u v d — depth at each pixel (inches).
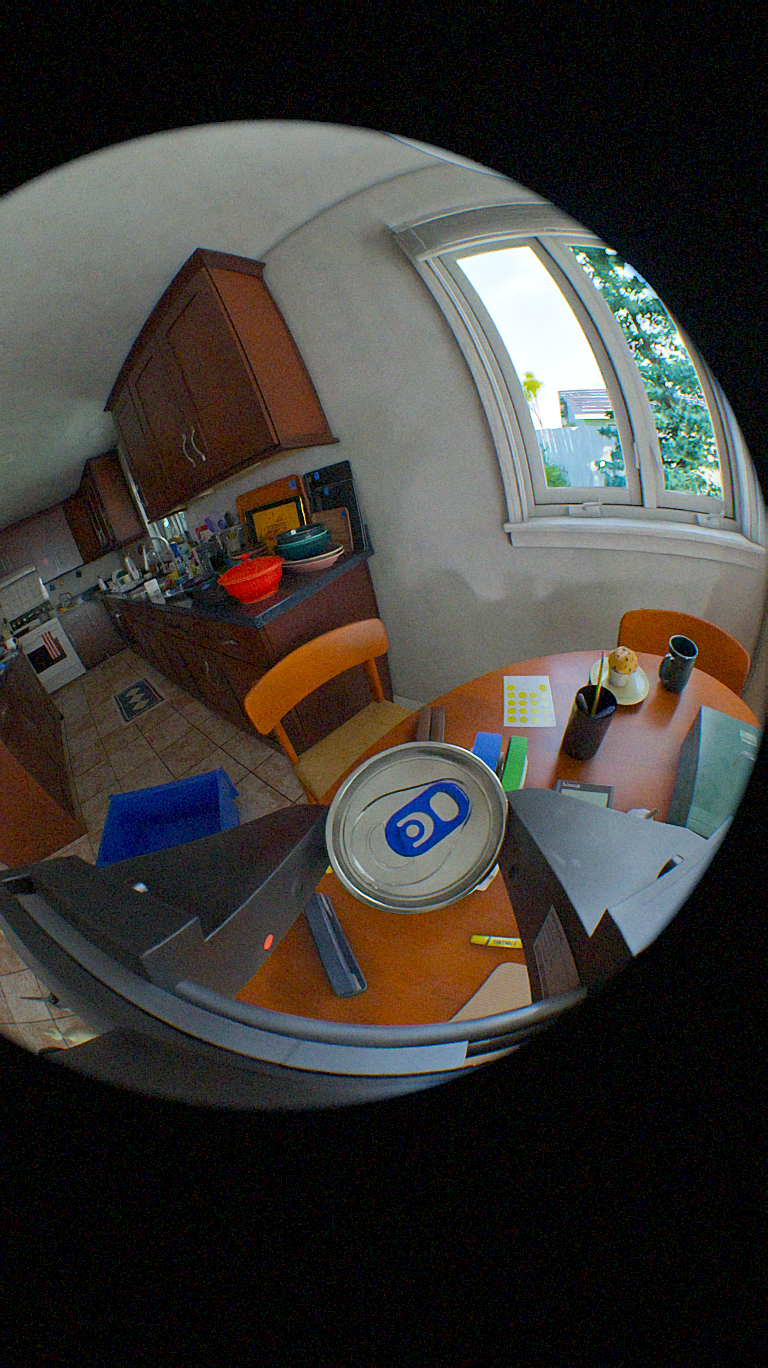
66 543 145.85
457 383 25.68
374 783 3.25
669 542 12.66
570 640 29.02
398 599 49.92
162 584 78.20
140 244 16.93
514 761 10.37
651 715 9.01
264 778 55.68
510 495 28.18
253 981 7.13
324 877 12.55
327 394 39.29
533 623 33.03
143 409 55.27
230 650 47.64
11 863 35.65
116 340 41.20
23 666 84.88
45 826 42.99
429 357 25.88
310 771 34.05
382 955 7.20
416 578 45.38
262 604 38.40
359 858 2.63
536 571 30.07
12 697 58.13
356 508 45.53
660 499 13.43
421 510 39.26
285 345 35.80
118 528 115.20
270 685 33.28
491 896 7.67
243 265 27.26
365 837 2.80
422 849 2.42
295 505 55.33
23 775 41.45
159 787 47.59
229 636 45.35
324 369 36.87
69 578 159.03
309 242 21.58
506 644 37.67
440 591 43.10
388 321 25.81
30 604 144.61
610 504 20.35
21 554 129.74
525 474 27.80
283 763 58.07
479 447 28.53
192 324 33.34
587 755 10.64
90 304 26.49
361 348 31.01
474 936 6.01
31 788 42.22
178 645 69.39
